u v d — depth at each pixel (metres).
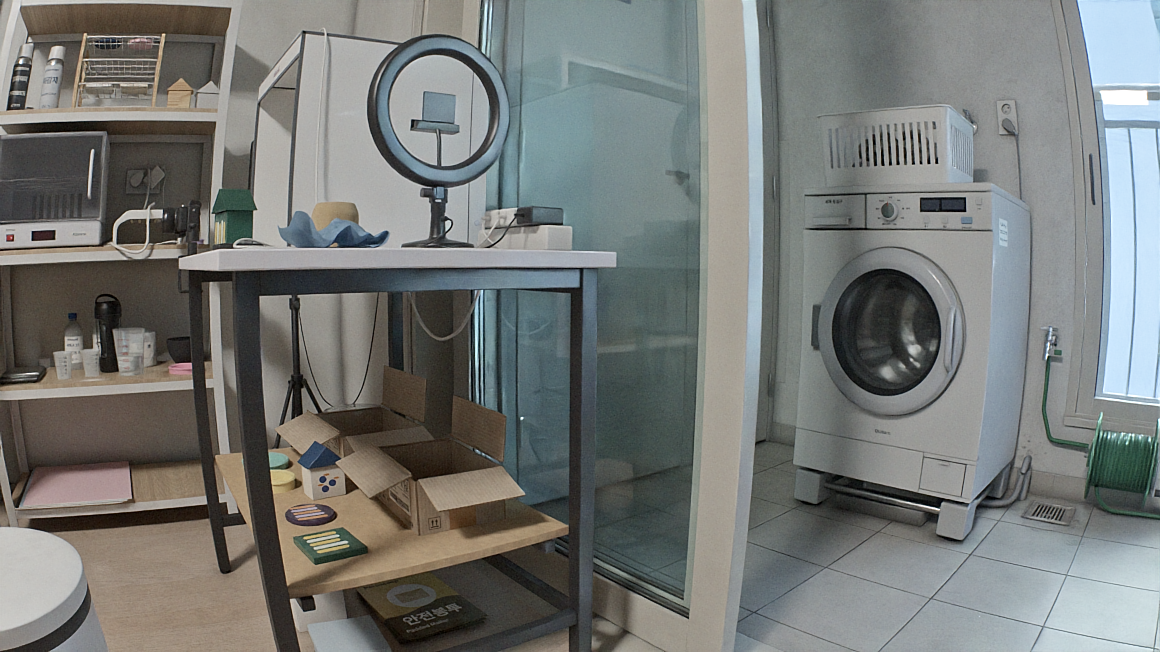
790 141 2.544
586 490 1.019
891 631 1.117
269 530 0.699
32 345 1.436
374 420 1.486
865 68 2.236
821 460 1.836
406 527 1.001
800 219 2.536
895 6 2.092
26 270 1.409
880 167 1.679
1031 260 1.794
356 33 2.041
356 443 1.207
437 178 1.000
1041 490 1.749
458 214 1.243
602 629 1.214
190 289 1.230
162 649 0.920
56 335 1.494
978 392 1.448
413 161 0.971
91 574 1.114
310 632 1.017
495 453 1.074
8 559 0.409
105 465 1.579
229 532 1.525
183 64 1.692
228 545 1.444
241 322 0.672
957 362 1.476
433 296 1.687
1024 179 1.789
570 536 1.036
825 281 1.811
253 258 0.659
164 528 1.467
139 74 1.596
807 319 1.865
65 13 1.236
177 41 1.647
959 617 1.118
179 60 1.680
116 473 1.532
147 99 1.629
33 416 1.438
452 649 0.892
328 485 1.100
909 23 2.058
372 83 0.922
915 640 1.065
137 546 1.322
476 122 1.250
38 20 1.209
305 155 1.038
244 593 1.216
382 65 0.925
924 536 1.575
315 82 1.033
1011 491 1.828
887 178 1.667
